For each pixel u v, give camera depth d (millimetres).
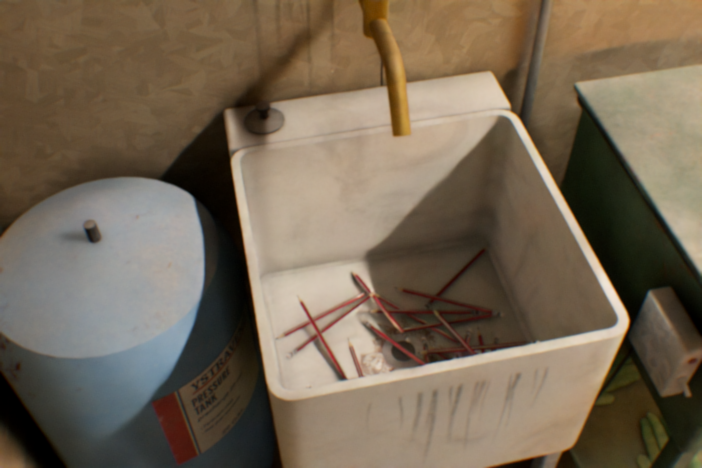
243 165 1144
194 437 1170
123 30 1069
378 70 1216
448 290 1331
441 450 1046
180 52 1115
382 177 1235
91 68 1102
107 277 1022
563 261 1071
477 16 1180
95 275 1023
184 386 1068
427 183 1268
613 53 1295
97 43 1075
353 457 1004
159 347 1012
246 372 1223
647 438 1510
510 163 1214
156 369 1019
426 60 1222
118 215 1094
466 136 1207
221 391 1154
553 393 991
